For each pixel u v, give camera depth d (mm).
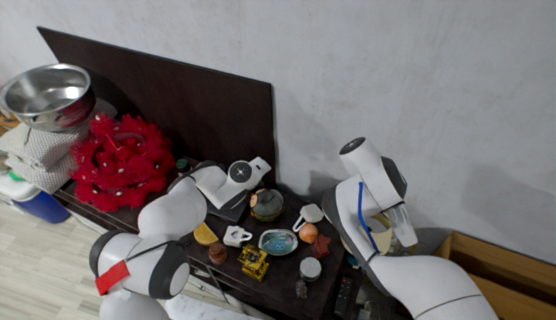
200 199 773
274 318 1427
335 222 631
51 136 1426
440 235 1269
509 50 684
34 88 1505
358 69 890
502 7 636
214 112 1329
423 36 744
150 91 1439
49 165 1417
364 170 635
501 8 637
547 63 671
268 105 1147
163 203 673
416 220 1270
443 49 745
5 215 2228
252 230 1325
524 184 914
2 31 1722
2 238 2106
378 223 1411
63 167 1498
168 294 595
